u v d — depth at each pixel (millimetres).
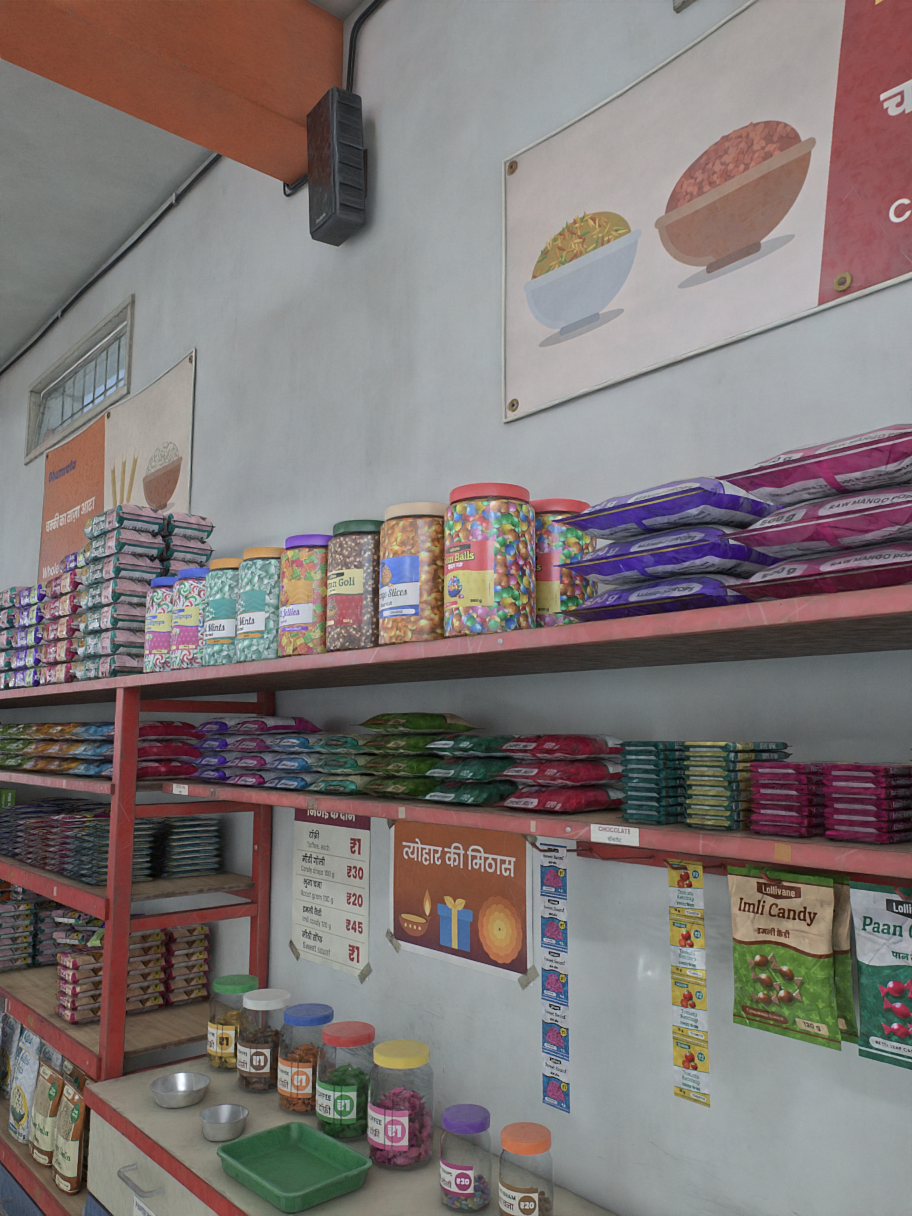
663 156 1496
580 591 1316
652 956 1390
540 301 1688
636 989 1406
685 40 1495
